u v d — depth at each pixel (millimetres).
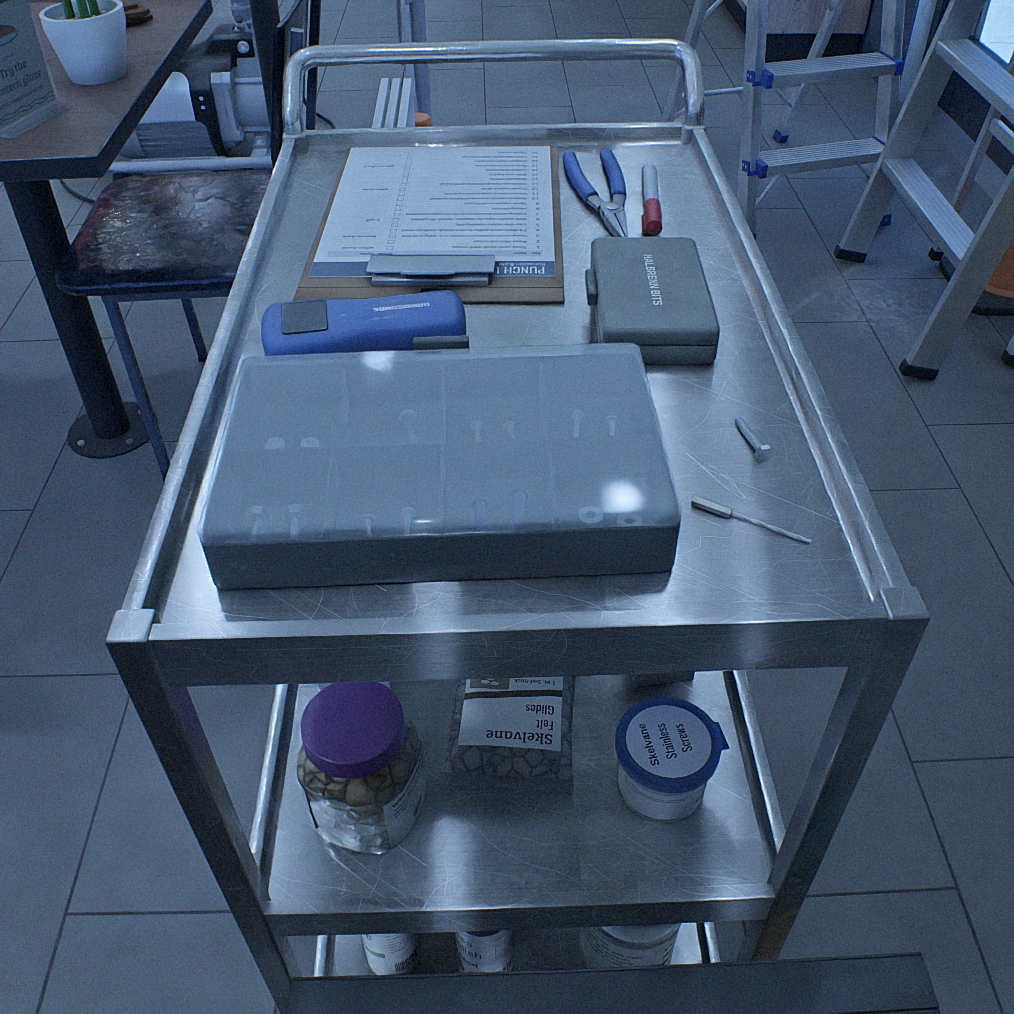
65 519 1869
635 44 1047
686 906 780
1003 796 1412
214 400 710
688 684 952
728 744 901
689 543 609
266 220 898
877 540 584
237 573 572
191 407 688
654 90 3503
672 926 996
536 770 872
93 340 1897
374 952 1035
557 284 836
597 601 575
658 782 792
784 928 810
